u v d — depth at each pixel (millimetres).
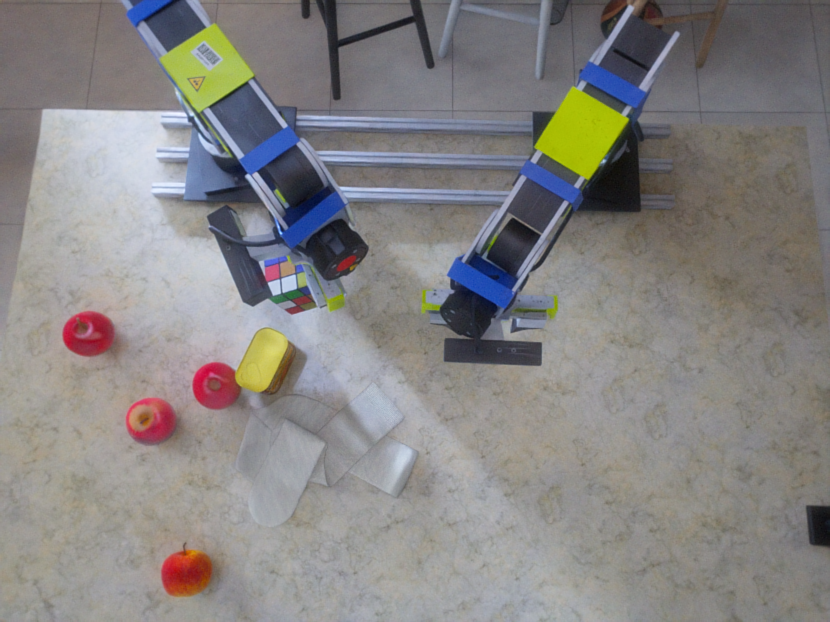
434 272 1111
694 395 1059
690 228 1123
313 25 2139
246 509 1027
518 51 2108
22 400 1071
